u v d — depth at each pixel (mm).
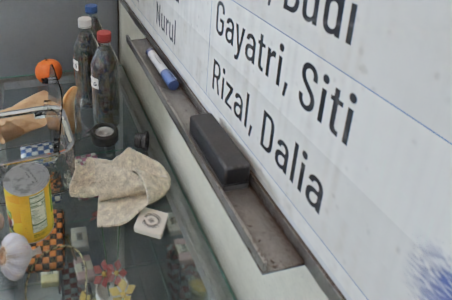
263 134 441
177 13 686
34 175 673
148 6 863
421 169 250
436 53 235
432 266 244
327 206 343
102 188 743
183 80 681
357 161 305
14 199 637
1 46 1222
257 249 377
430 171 244
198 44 606
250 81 461
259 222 421
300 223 384
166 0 739
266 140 436
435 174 240
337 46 319
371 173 292
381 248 286
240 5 470
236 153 475
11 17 1200
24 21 1210
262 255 371
